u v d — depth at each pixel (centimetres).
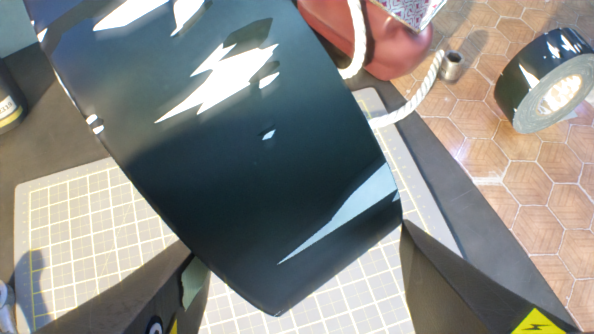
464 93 55.8
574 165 49.5
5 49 65.1
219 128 8.0
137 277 9.2
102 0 7.8
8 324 38.4
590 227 45.0
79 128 54.9
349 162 9.1
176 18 7.8
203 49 7.8
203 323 41.2
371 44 52.5
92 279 43.6
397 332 40.2
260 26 7.9
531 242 44.5
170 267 9.7
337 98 8.5
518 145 51.3
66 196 49.1
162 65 7.7
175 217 8.1
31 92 58.9
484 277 9.0
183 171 8.0
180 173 8.0
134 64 7.6
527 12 64.9
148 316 8.3
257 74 8.0
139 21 7.7
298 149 8.5
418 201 47.6
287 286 10.3
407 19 57.6
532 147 51.1
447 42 61.0
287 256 9.6
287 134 8.4
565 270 42.5
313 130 8.5
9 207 48.8
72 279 43.6
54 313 41.5
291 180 8.7
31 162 52.3
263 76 8.0
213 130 8.0
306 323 41.0
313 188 9.0
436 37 61.6
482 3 66.0
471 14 64.4
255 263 9.2
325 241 9.9
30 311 41.5
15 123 55.0
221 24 7.8
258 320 41.2
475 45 60.7
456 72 54.4
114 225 47.0
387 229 11.6
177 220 8.2
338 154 8.9
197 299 10.9
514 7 65.6
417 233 11.4
